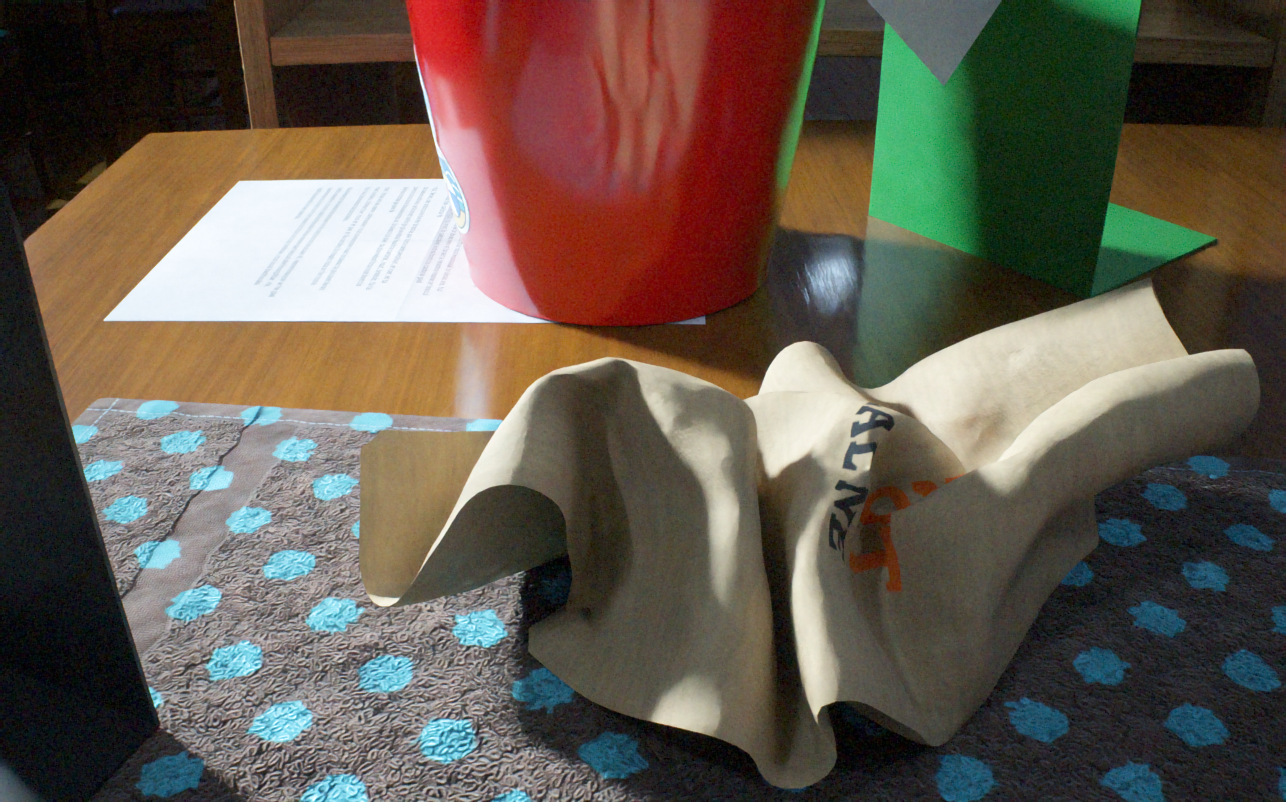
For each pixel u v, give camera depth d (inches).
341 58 28.61
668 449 9.52
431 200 22.05
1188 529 12.30
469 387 15.59
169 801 9.13
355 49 28.51
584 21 14.28
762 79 15.44
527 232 16.45
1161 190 22.62
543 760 9.59
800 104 16.62
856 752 9.62
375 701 10.19
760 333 16.96
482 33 14.86
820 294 18.15
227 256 19.74
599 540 10.75
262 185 23.02
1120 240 20.05
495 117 15.52
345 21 29.82
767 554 10.10
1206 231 20.65
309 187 22.85
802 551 8.83
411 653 10.75
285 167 24.05
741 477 9.13
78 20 121.98
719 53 14.81
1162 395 9.86
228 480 13.33
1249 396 10.07
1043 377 12.41
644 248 16.29
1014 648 10.44
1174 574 11.62
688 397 9.48
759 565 8.92
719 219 16.42
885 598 9.90
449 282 18.63
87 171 120.43
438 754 9.64
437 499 11.10
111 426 14.42
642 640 9.70
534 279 16.95
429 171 23.62
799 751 9.02
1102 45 16.35
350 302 18.00
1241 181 23.23
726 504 9.07
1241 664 10.39
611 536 10.69
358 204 21.92
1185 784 9.15
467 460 11.48
